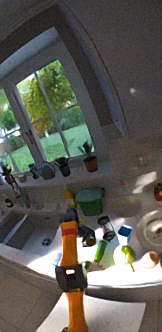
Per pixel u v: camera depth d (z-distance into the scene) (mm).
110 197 823
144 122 326
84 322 153
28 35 666
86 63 603
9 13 545
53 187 1033
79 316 169
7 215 1175
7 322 529
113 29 250
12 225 1183
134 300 337
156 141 557
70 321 163
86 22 277
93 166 875
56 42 780
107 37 274
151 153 593
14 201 1365
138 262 317
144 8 144
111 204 756
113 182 777
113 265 375
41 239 978
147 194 645
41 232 1065
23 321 540
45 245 896
